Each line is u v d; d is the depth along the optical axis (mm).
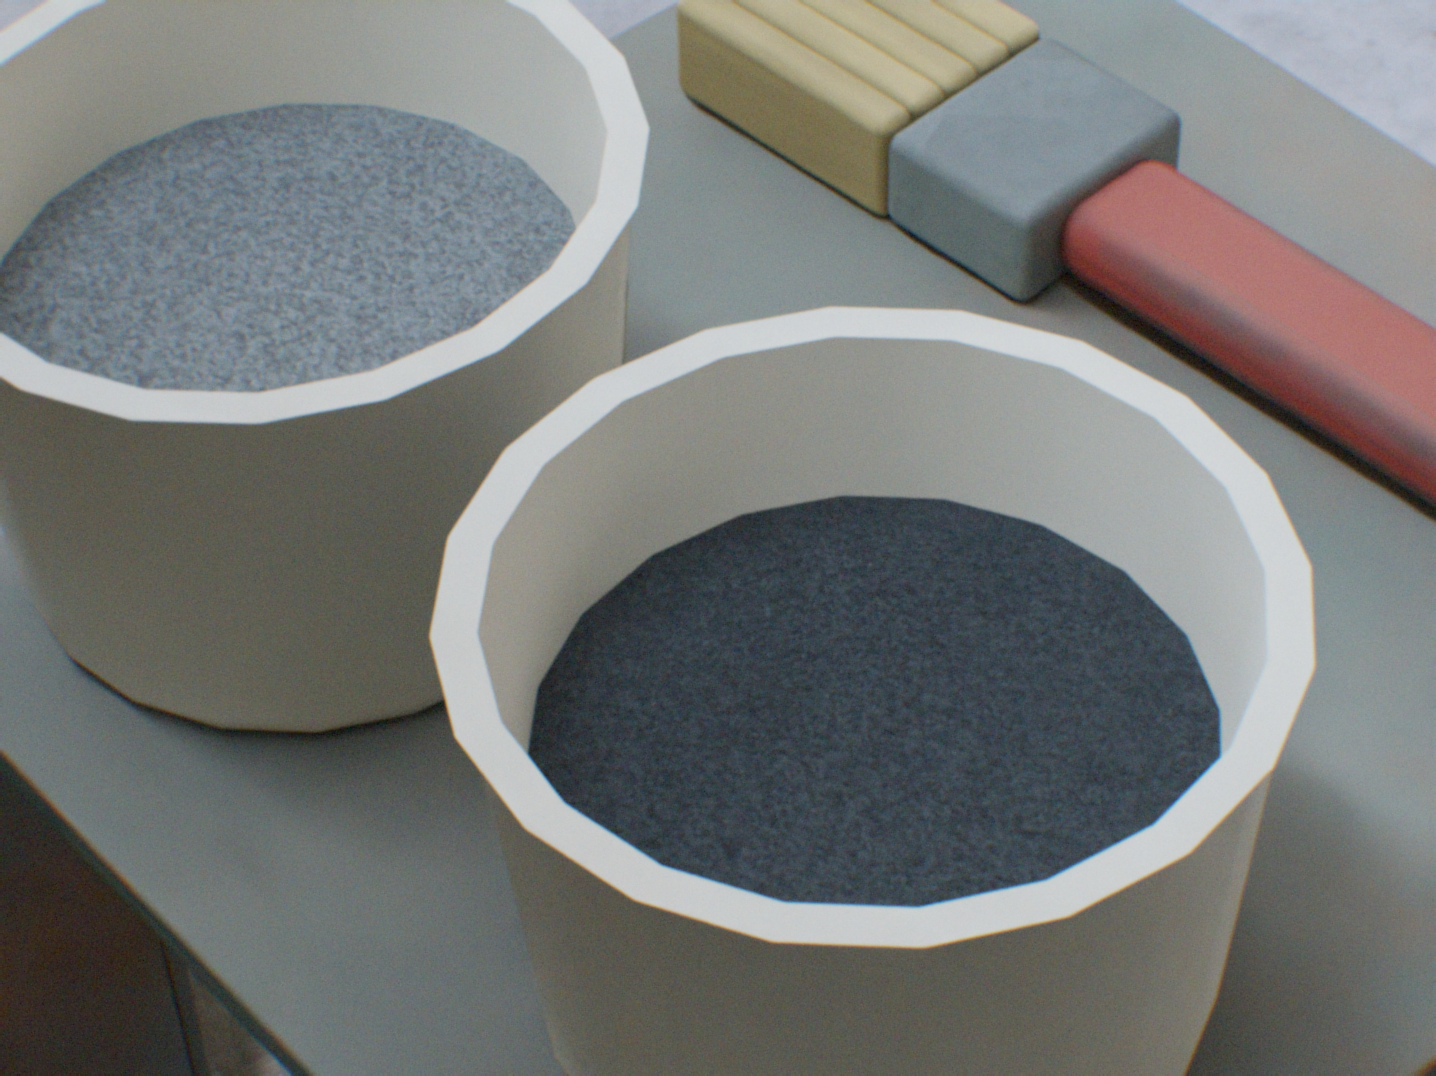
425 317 464
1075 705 416
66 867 615
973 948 371
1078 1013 388
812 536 436
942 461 437
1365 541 489
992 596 428
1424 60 2019
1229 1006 436
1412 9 2052
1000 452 433
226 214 480
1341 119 551
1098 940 379
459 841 458
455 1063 434
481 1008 440
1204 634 418
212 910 451
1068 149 522
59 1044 639
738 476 436
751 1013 382
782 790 408
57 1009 633
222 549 442
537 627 419
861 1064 386
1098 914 375
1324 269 507
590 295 445
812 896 398
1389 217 535
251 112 496
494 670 403
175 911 451
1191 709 415
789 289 528
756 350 427
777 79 536
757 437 434
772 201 541
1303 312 501
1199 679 419
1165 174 521
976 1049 386
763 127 546
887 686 417
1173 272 507
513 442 446
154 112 491
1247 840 402
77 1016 638
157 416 423
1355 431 491
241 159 488
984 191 516
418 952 446
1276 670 390
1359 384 491
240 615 451
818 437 436
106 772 468
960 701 416
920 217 528
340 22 489
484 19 480
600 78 463
